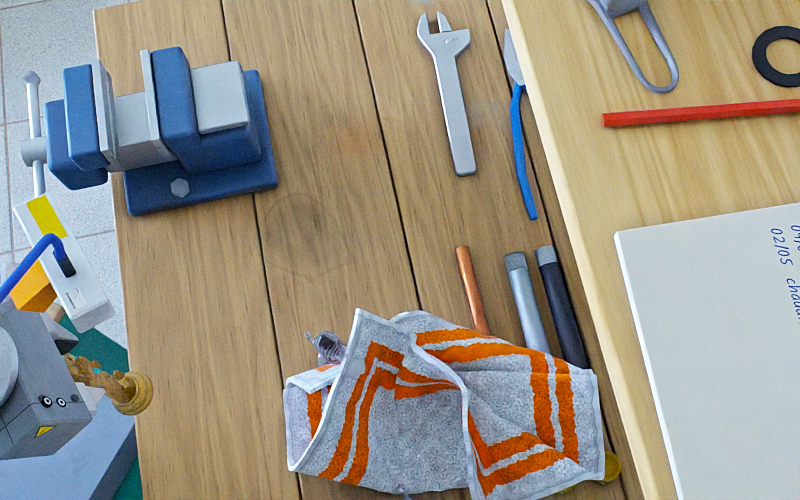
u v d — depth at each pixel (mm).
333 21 1024
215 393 884
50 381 624
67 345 700
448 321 901
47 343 650
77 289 545
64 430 620
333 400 794
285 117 984
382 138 974
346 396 806
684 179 472
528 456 810
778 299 441
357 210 945
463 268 906
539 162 957
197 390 886
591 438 822
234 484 854
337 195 951
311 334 901
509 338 893
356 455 811
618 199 470
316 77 1000
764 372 429
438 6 1026
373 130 976
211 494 852
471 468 792
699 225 455
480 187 949
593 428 819
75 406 627
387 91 991
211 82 894
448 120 966
